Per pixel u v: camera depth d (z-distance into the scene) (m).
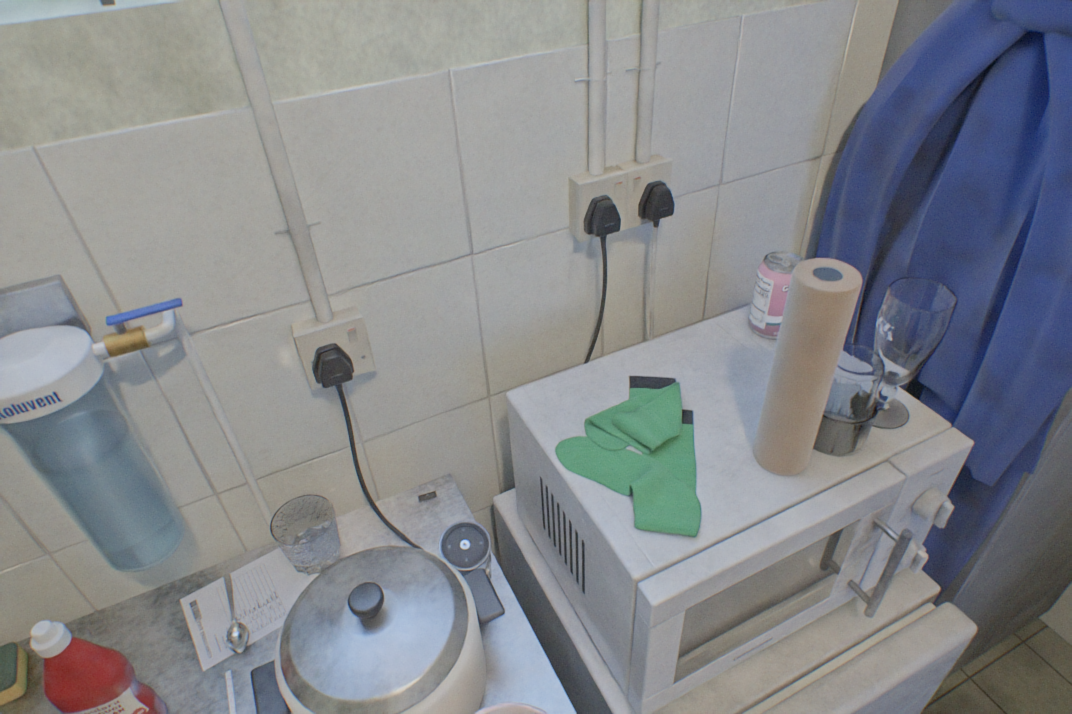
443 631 0.727
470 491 1.156
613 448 0.816
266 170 0.719
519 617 0.903
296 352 0.856
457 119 0.783
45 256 0.670
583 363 1.050
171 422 0.832
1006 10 0.763
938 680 0.975
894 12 0.990
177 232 0.713
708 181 1.009
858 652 0.902
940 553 1.189
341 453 0.981
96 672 0.716
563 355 1.075
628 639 0.761
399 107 0.745
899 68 0.899
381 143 0.758
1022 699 1.627
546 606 0.998
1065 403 0.944
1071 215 0.763
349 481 1.018
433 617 0.736
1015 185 0.864
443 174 0.812
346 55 0.697
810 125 1.039
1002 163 0.854
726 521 0.731
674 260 1.069
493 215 0.875
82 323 0.705
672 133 0.930
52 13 0.590
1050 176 0.768
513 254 0.923
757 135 1.002
